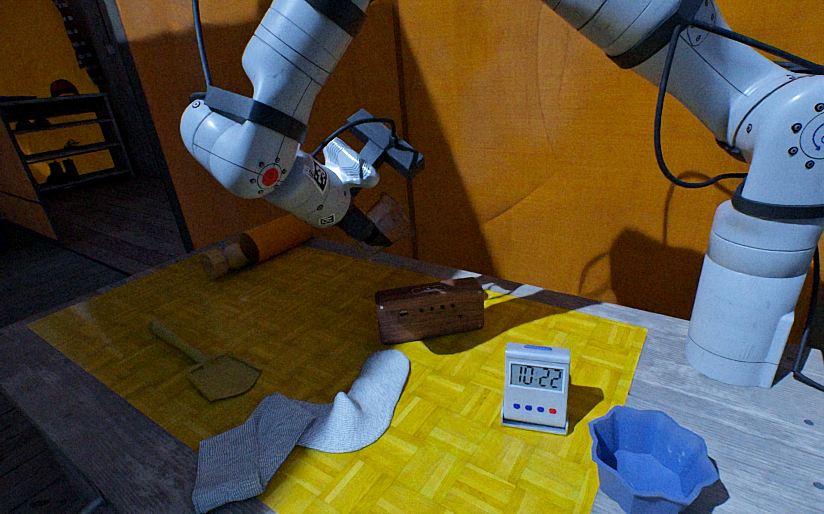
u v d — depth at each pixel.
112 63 3.903
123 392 0.564
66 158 4.140
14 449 1.226
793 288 0.447
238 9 1.076
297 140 0.401
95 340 0.681
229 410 0.521
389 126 0.961
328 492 0.413
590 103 0.725
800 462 0.409
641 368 0.540
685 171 0.687
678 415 0.469
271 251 0.898
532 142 0.803
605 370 0.539
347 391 0.537
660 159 0.412
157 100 1.443
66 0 3.932
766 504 0.375
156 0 1.234
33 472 1.149
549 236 0.857
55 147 4.057
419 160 0.561
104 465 0.462
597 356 0.564
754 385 0.499
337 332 0.655
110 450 0.480
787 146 0.388
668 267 0.757
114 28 1.412
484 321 0.654
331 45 0.373
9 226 3.162
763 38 0.577
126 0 1.320
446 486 0.410
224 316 0.720
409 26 0.843
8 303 2.049
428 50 0.842
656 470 0.404
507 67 0.774
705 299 0.500
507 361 0.451
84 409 0.542
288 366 0.589
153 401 0.545
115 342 0.672
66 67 4.012
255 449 0.455
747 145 0.421
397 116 0.939
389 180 1.020
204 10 1.141
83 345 0.670
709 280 0.491
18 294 2.129
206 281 0.843
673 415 0.469
